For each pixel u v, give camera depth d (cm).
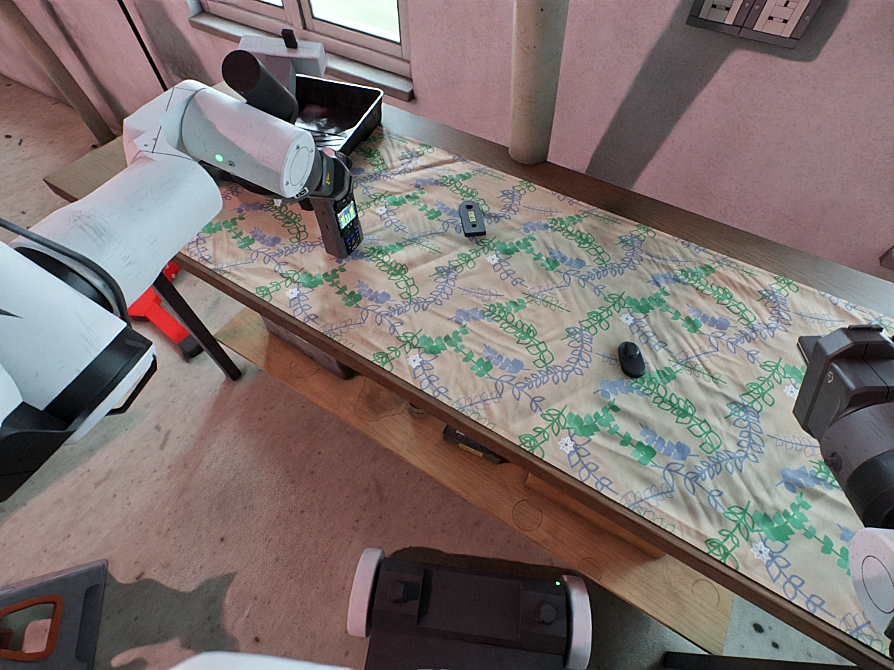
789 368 66.2
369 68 130.7
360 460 144.6
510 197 88.2
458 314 71.5
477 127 121.8
